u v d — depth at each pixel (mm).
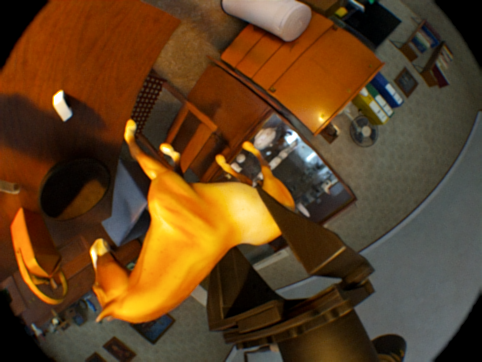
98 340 590
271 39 947
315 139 1480
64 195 281
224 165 198
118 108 305
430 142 882
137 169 1158
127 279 58
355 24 736
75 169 286
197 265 79
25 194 139
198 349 1246
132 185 1017
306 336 53
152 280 63
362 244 1540
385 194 1298
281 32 704
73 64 121
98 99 235
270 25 701
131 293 54
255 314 64
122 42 174
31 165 140
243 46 1047
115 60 197
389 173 1228
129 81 271
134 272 64
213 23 867
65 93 148
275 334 60
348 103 974
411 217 1179
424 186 1031
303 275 2003
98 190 385
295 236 75
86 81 176
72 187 306
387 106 858
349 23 760
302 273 2000
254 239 120
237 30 1084
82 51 118
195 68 1229
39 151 153
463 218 401
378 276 1102
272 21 660
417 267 718
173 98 1366
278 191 146
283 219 87
